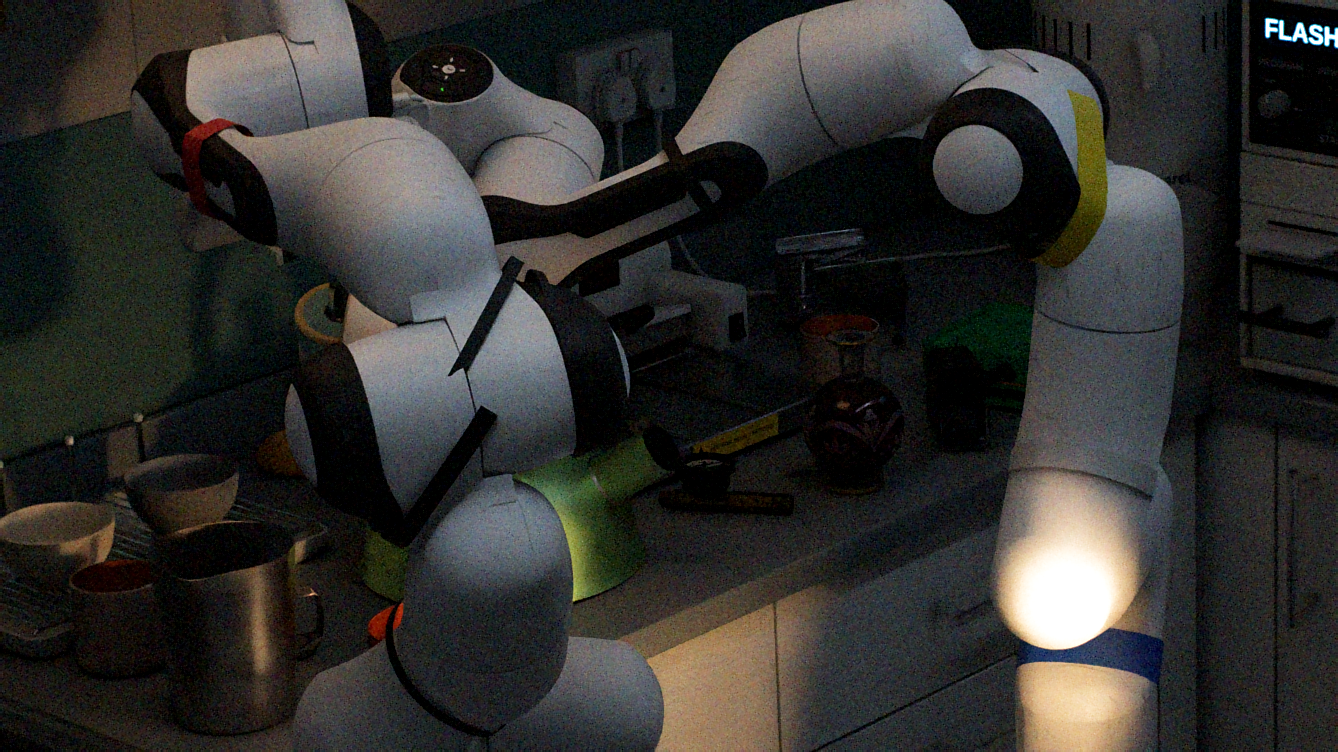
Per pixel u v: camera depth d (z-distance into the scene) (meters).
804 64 2.829
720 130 2.843
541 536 2.388
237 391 3.698
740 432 3.642
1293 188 3.690
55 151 3.497
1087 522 2.817
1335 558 3.786
